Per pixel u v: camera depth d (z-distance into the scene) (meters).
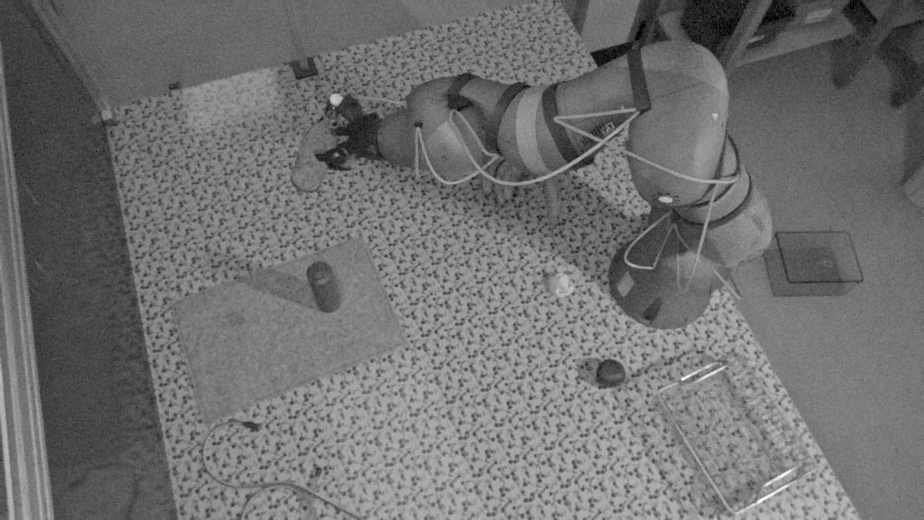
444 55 1.980
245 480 1.459
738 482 1.482
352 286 1.655
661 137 0.933
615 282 1.648
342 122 1.869
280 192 1.769
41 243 1.163
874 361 2.492
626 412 1.542
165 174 1.784
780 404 1.558
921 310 2.584
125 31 3.085
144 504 1.258
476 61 1.973
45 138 1.345
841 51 3.135
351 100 1.274
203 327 1.601
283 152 1.822
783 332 2.533
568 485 1.471
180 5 3.160
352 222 1.736
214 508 1.434
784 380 2.453
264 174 1.791
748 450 1.496
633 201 1.782
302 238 1.713
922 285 2.630
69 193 1.383
